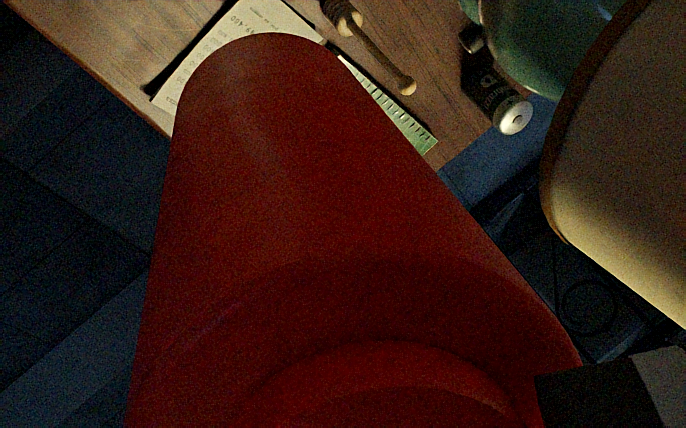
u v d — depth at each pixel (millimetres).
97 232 1703
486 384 86
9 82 1324
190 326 87
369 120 146
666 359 81
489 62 712
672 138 407
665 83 409
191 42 571
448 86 708
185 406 88
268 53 199
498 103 676
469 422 81
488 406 81
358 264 86
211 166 131
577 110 446
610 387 79
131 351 1735
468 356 90
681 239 414
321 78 173
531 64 566
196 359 87
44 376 1826
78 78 1257
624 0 516
